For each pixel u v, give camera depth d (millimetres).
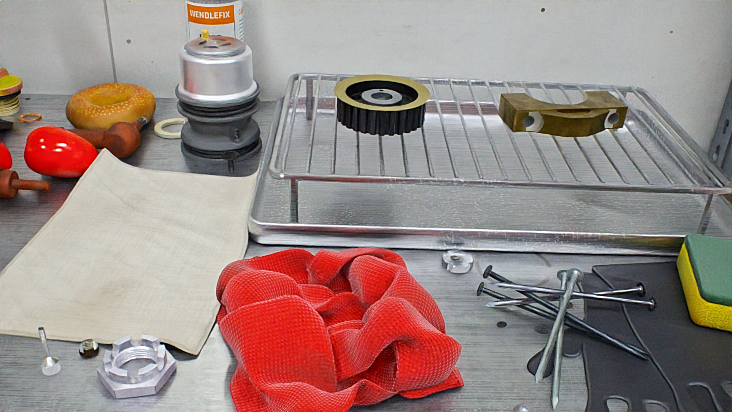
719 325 544
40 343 506
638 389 490
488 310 562
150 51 885
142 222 648
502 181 619
